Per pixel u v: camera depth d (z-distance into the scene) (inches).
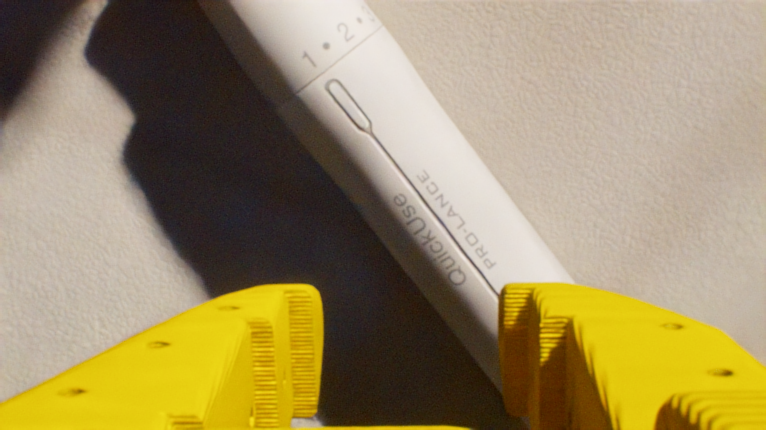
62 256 6.48
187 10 6.20
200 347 3.23
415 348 6.52
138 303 6.52
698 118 6.22
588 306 3.57
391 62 5.66
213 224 6.42
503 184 6.32
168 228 6.43
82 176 6.39
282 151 6.33
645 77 6.19
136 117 6.31
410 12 6.16
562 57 6.18
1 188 6.41
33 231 6.46
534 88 6.22
